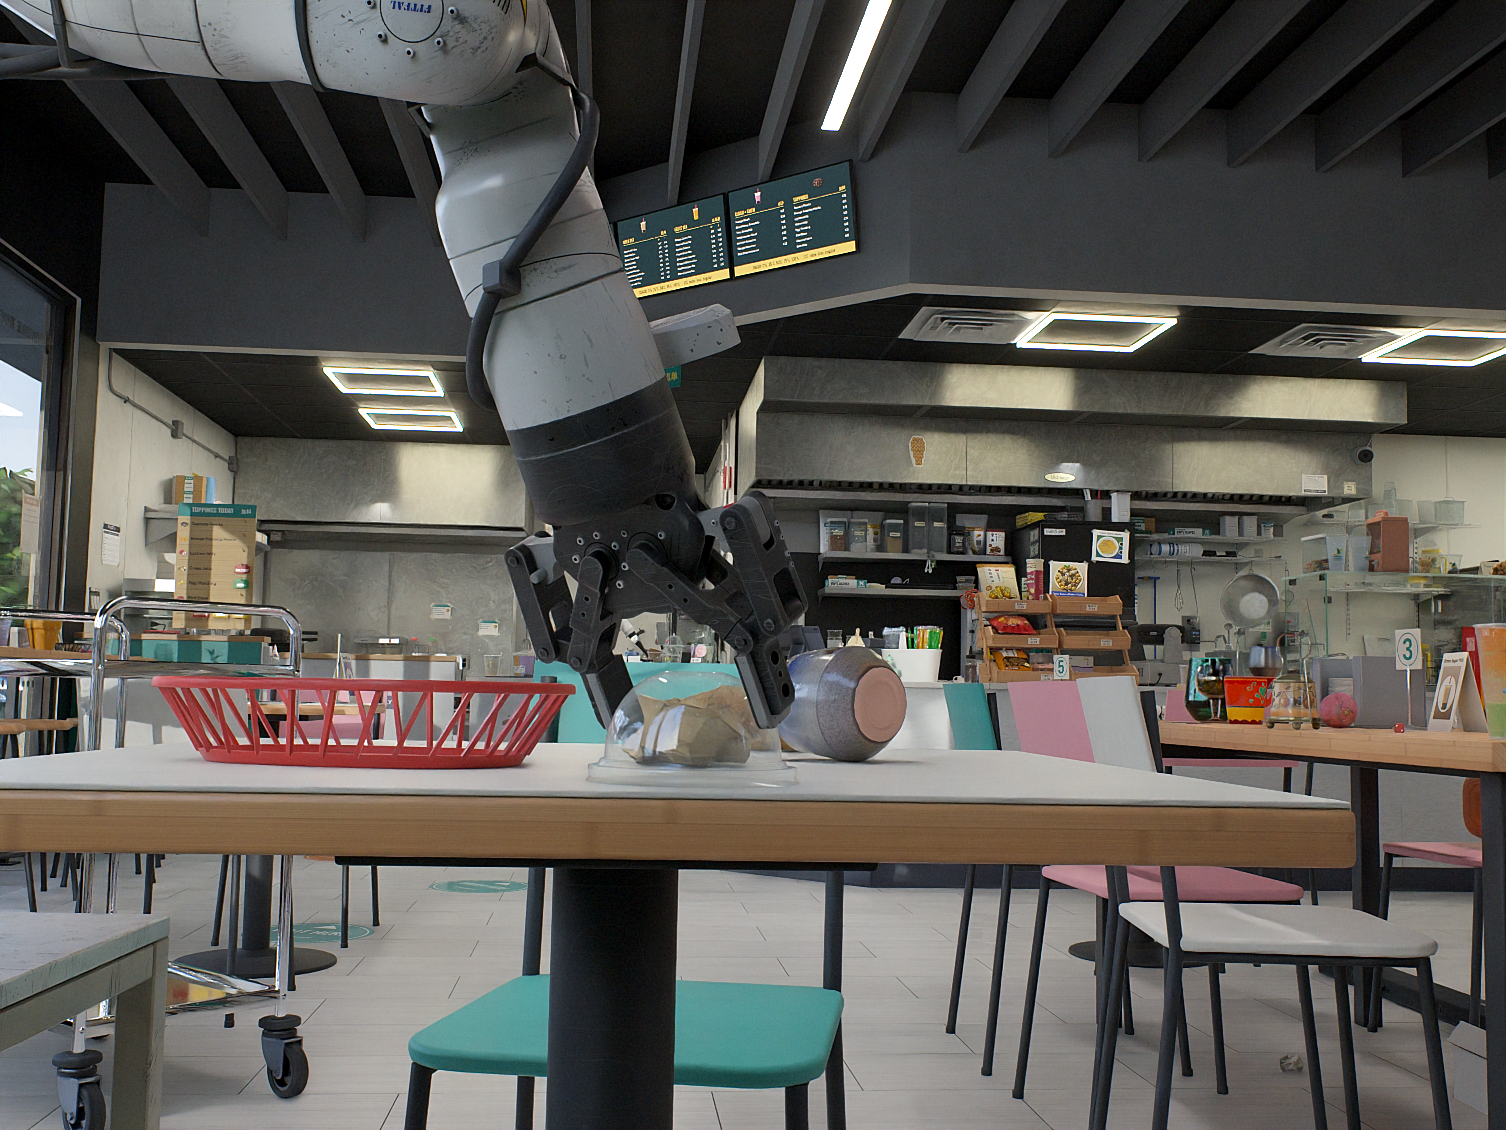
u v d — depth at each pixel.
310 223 8.021
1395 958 2.081
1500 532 9.858
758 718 0.665
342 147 7.355
